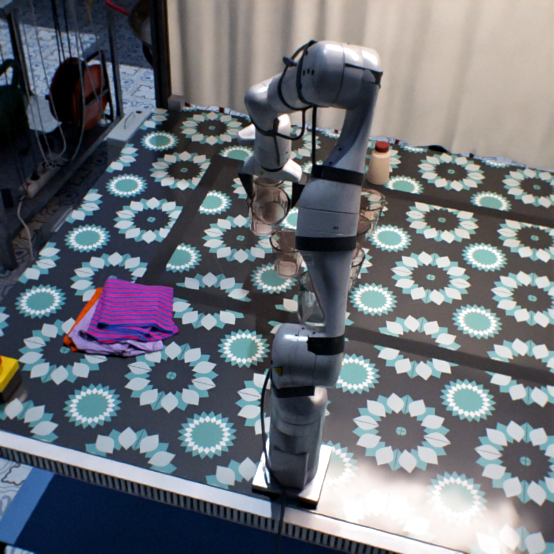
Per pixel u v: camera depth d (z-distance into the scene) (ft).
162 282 5.819
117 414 4.886
